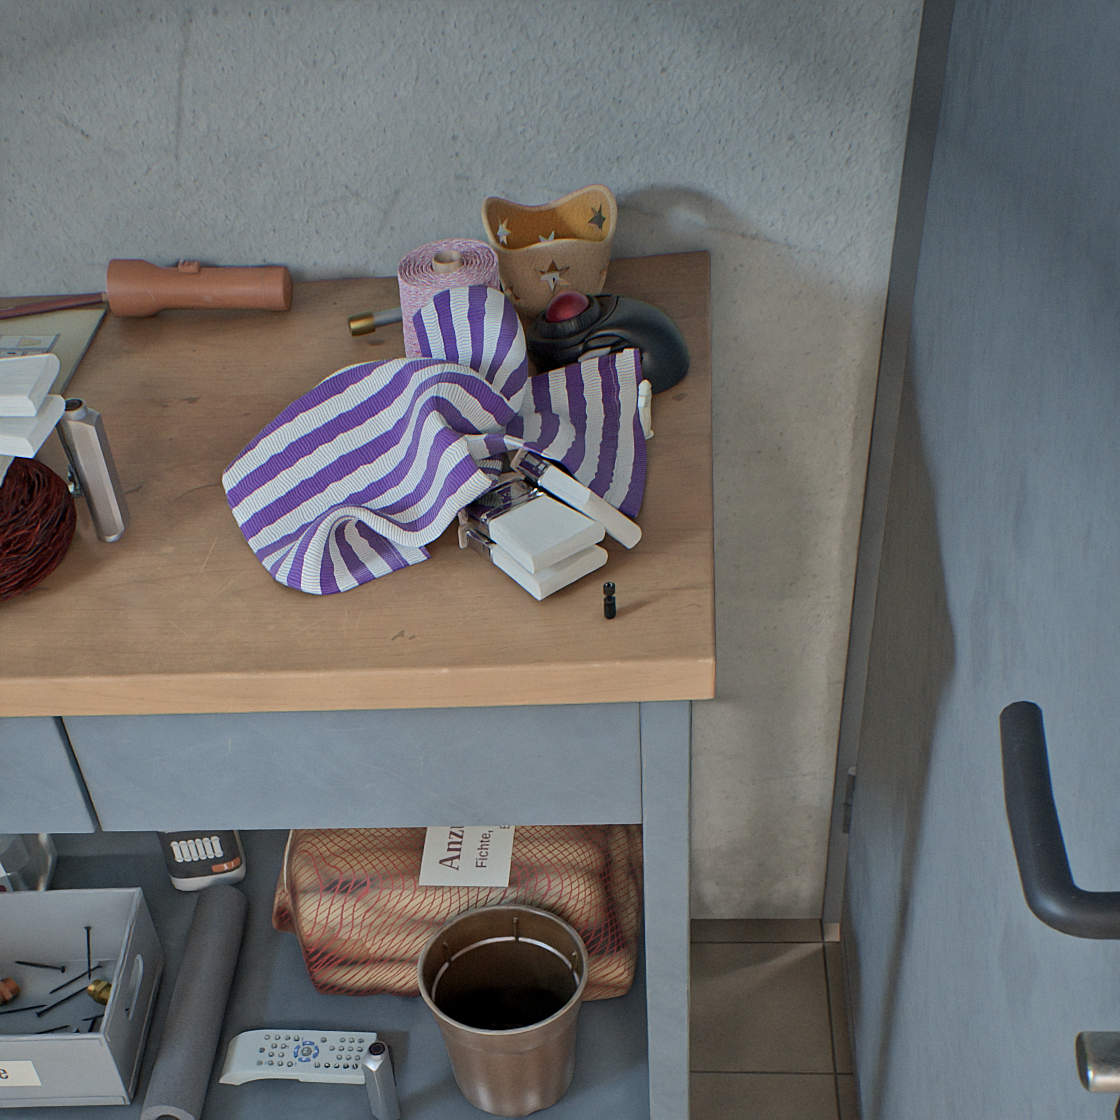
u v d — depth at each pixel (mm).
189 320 1474
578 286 1357
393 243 1479
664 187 1424
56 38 1392
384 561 1190
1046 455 919
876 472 1584
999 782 1032
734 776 1890
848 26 1328
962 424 1182
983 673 1086
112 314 1496
